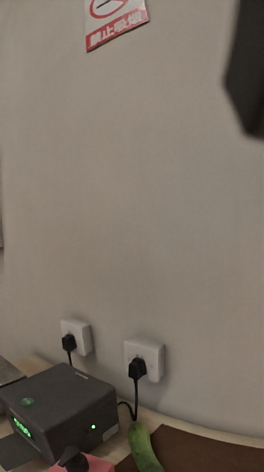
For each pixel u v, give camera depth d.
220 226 0.412
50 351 0.810
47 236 0.732
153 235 0.503
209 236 0.427
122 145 0.526
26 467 0.339
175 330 0.488
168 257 0.486
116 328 0.594
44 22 0.679
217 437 0.397
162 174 0.474
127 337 0.574
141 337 0.547
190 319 0.465
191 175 0.436
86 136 0.592
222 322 0.421
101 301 0.616
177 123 0.438
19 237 0.844
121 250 0.559
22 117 0.780
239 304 0.399
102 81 0.540
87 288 0.644
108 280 0.593
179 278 0.474
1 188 0.908
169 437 0.431
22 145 0.786
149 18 0.428
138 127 0.495
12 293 0.935
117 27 0.481
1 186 0.907
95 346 0.652
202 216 0.432
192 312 0.461
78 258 0.653
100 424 0.423
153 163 0.484
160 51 0.431
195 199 0.437
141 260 0.527
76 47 0.585
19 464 0.313
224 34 0.336
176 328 0.487
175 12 0.385
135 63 0.475
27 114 0.758
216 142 0.396
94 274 0.621
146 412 0.535
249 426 0.375
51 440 0.332
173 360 0.496
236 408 0.399
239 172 0.378
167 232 0.482
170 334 0.497
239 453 0.327
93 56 0.549
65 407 0.392
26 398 0.408
